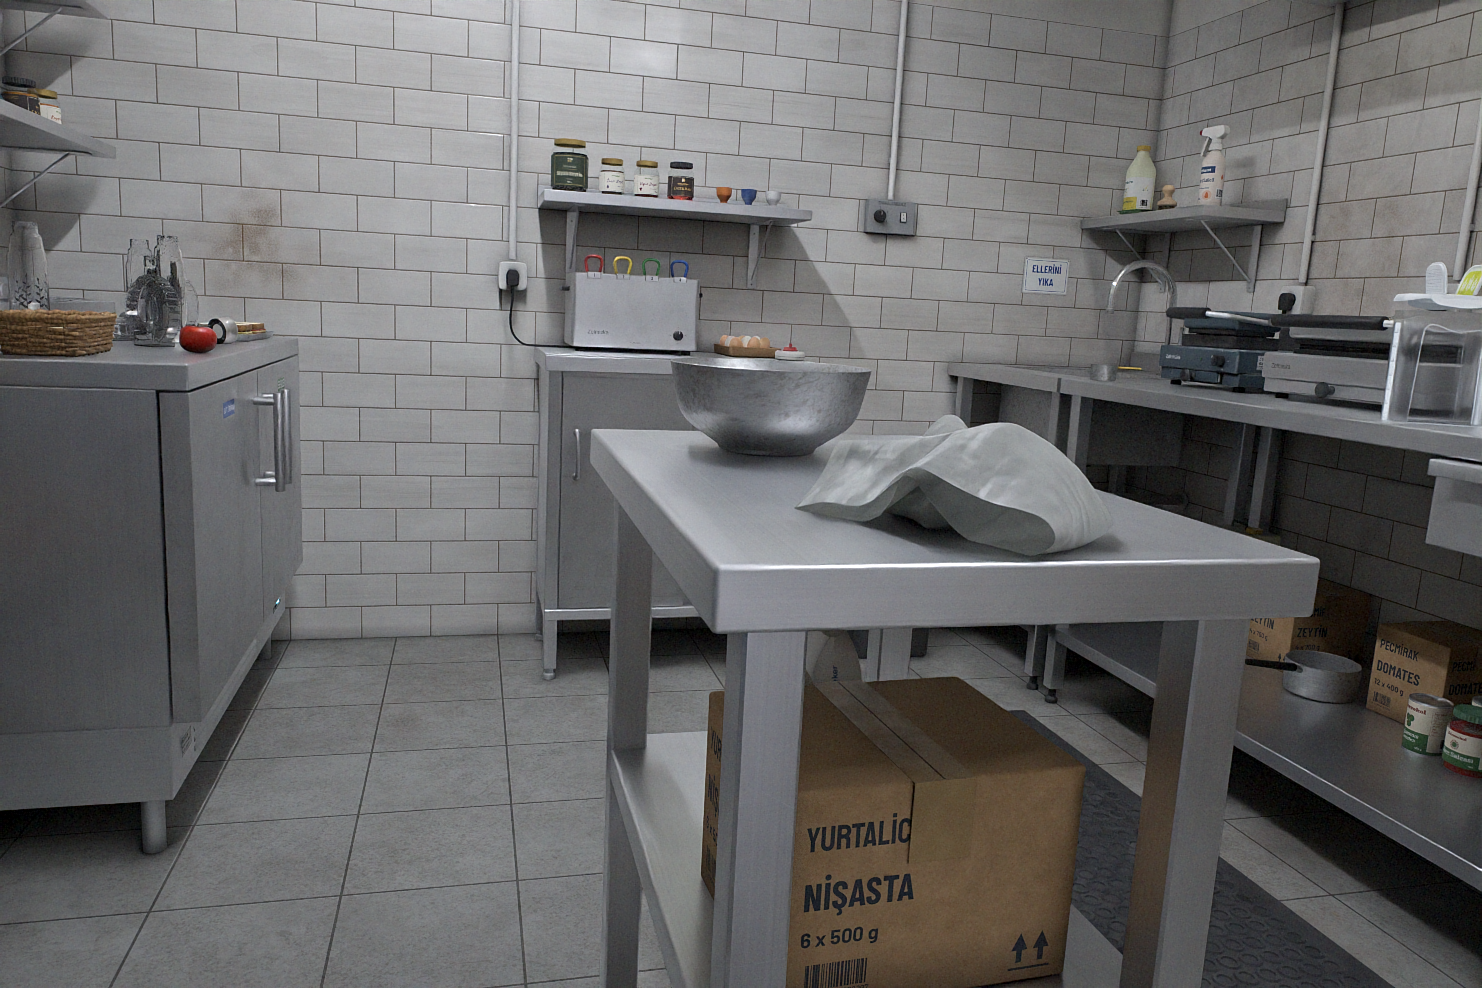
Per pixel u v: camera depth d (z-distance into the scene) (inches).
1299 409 81.36
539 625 127.66
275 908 70.12
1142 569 25.24
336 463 121.21
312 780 88.59
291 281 116.68
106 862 74.59
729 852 25.20
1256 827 88.87
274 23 111.87
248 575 89.34
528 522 127.90
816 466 37.89
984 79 132.36
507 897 72.80
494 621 129.00
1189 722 27.65
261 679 110.67
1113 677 125.21
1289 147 117.22
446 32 116.15
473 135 118.69
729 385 37.88
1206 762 27.97
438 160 118.24
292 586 122.39
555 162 115.35
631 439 42.77
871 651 49.30
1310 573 26.50
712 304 128.81
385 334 120.08
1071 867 31.01
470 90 117.79
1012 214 136.47
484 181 119.83
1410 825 71.48
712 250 127.65
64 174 109.54
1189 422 133.19
